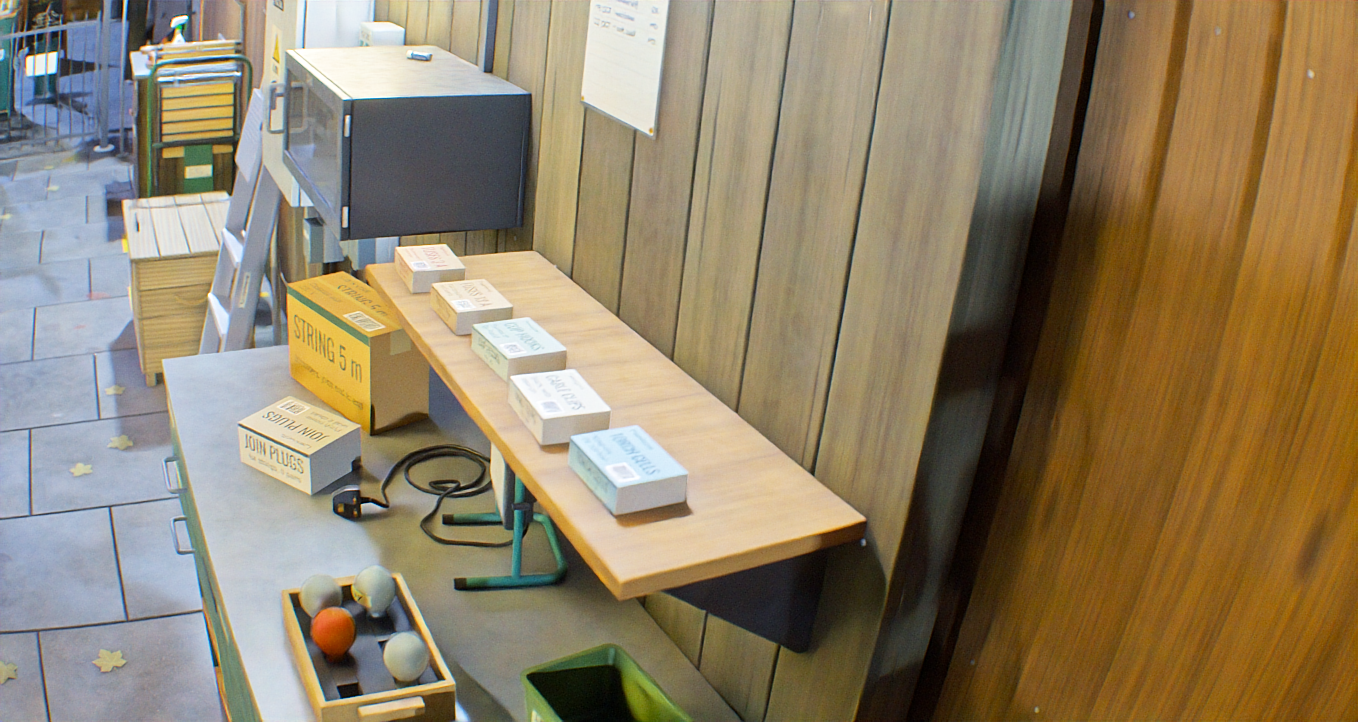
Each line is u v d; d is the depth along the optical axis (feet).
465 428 6.429
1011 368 3.524
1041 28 2.916
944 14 2.996
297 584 4.814
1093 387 3.227
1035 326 3.420
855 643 3.667
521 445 3.750
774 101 3.756
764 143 3.835
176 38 16.349
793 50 3.630
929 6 3.044
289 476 5.570
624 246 4.837
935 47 3.047
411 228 5.469
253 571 4.845
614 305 4.961
